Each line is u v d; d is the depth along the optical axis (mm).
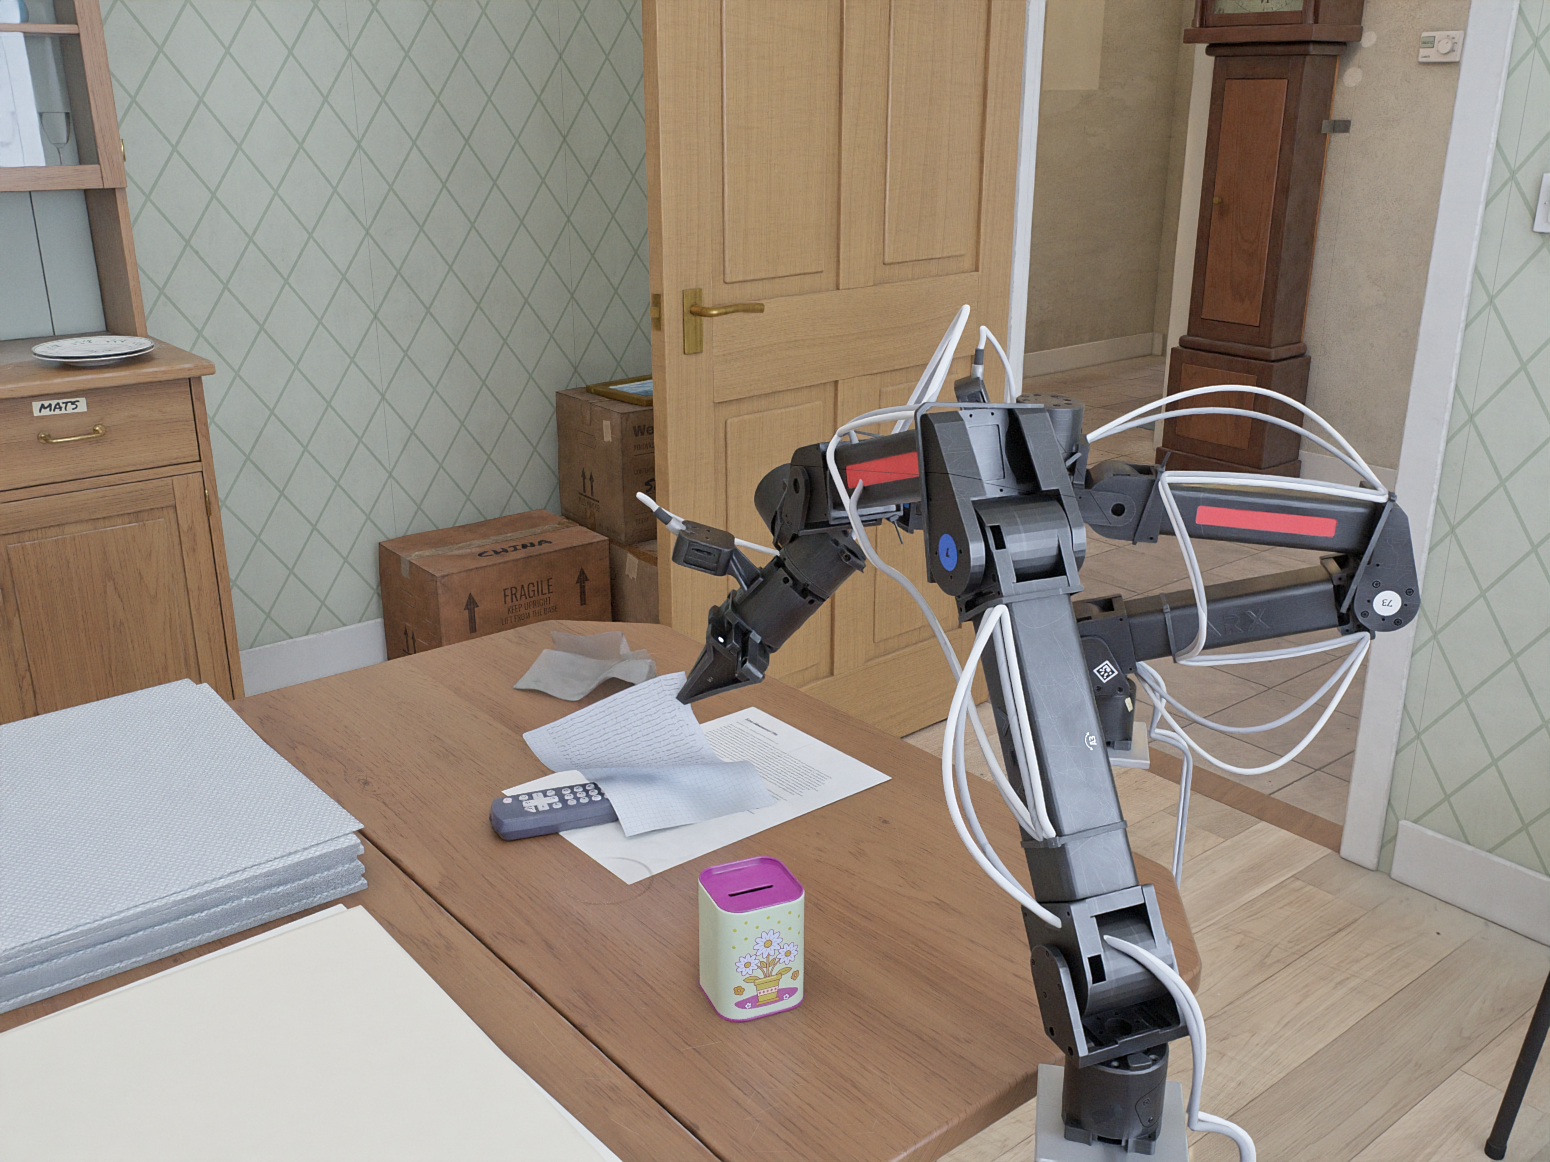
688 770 1315
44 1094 887
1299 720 3256
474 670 1593
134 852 1124
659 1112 912
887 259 2751
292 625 3386
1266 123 4737
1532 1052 1889
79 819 1174
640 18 3560
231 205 3054
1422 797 2543
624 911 1132
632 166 3654
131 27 2848
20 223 2783
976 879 1180
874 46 2587
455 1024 951
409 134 3261
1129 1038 852
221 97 2986
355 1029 946
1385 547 1270
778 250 2557
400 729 1447
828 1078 944
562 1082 939
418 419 3455
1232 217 4904
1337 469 5026
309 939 1045
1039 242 6794
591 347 3714
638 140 3646
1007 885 827
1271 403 4921
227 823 1167
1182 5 7010
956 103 2774
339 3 3089
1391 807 2594
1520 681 2364
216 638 2804
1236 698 3371
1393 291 4754
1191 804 2876
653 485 3487
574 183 3560
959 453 898
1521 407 2270
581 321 3675
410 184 3292
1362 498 1254
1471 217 2253
